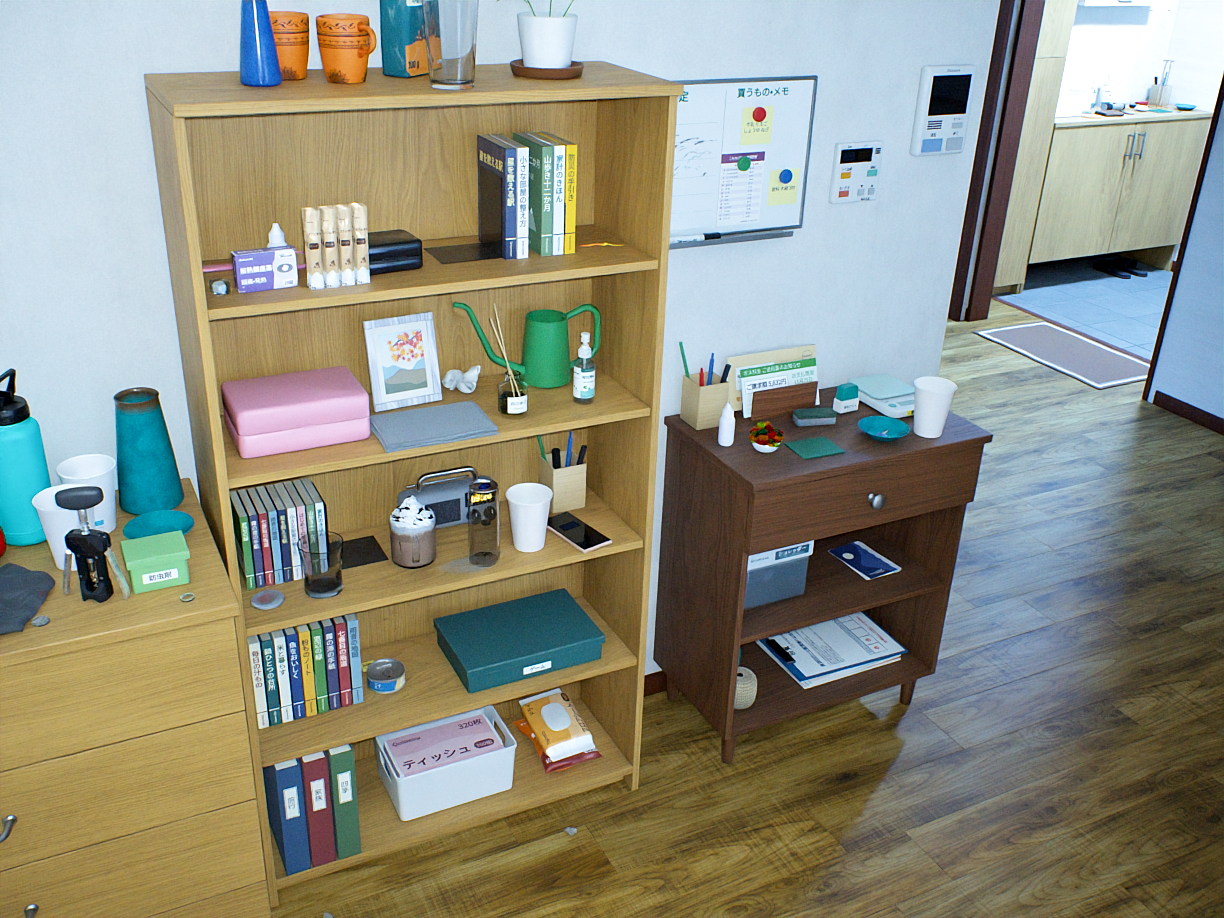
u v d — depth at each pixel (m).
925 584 2.713
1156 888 2.372
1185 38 6.179
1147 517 3.829
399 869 2.346
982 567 3.501
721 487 2.412
